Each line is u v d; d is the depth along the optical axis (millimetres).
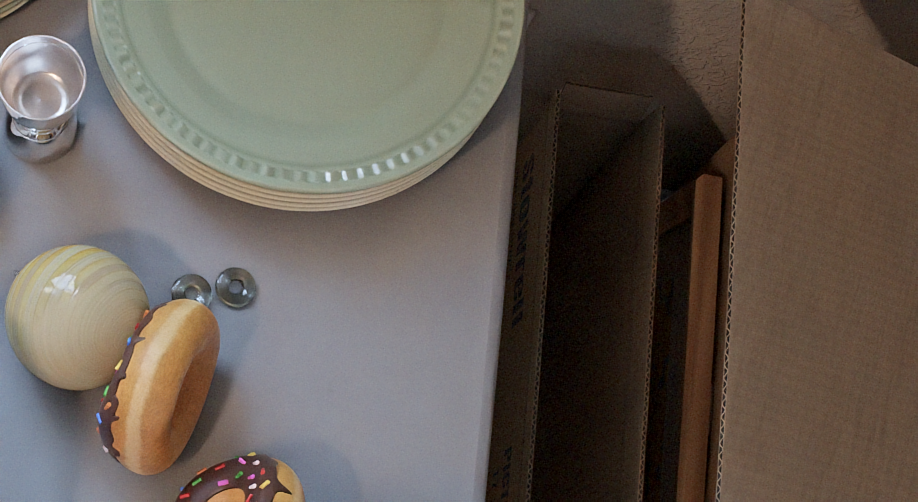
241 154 1162
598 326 1660
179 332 1098
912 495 1177
